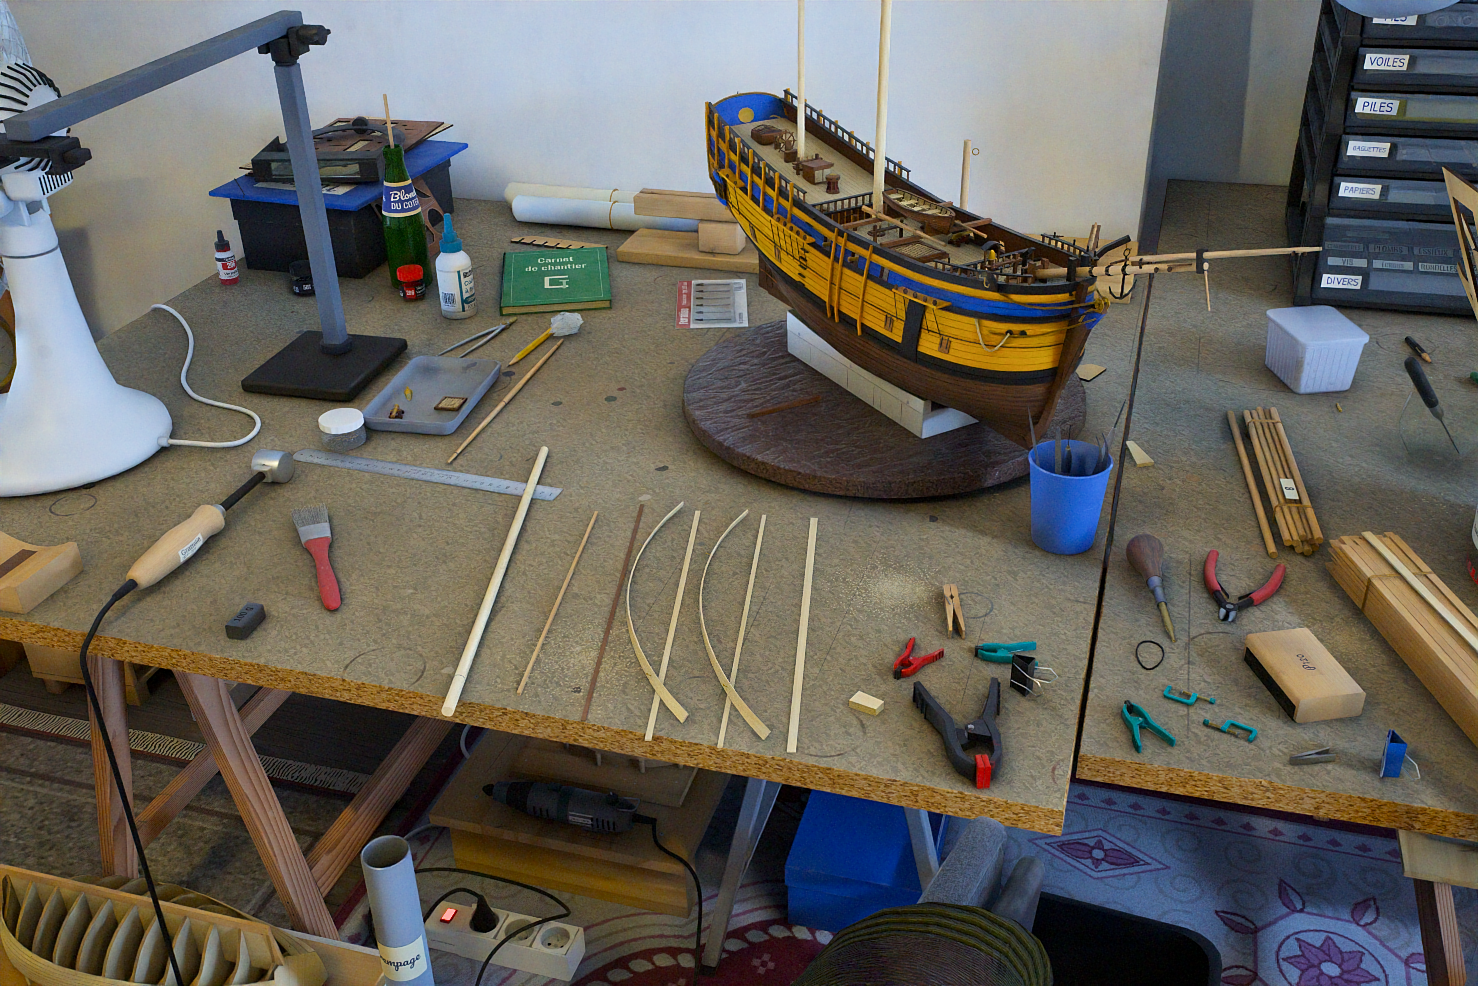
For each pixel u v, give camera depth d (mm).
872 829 1981
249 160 2475
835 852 1944
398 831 2153
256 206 2020
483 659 1230
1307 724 1131
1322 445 1535
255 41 1519
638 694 1182
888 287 1409
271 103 2424
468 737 2342
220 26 2402
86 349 1522
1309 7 2191
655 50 2197
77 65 2511
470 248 2137
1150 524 1402
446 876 2072
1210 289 1929
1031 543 1375
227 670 1247
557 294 1930
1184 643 1229
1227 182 2328
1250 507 1426
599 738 1154
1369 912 1977
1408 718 1135
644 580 1333
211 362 1791
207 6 2397
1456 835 1052
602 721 1152
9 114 1361
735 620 1272
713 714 1157
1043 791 1069
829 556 1362
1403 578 1245
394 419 1595
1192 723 1135
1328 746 1108
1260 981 1877
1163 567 1334
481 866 2066
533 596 1313
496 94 2299
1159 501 1440
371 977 1711
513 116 2303
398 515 1448
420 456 1559
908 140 2131
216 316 1923
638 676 1204
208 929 1641
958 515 1424
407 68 2329
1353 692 1127
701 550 1377
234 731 1722
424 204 2133
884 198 1496
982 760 1071
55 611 1310
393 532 1419
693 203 2028
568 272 2002
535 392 1695
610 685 1194
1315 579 1311
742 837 1759
